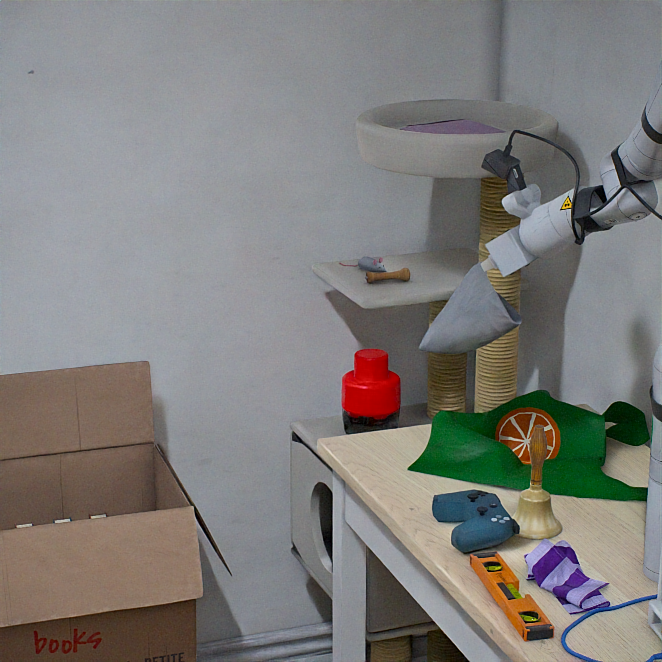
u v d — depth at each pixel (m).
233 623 3.422
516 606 2.235
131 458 3.142
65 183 3.041
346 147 3.204
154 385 3.213
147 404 3.130
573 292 3.071
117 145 3.053
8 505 3.095
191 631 2.941
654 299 2.801
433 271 3.125
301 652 3.476
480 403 3.027
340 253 3.263
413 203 3.285
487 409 3.020
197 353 3.224
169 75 3.048
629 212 2.407
